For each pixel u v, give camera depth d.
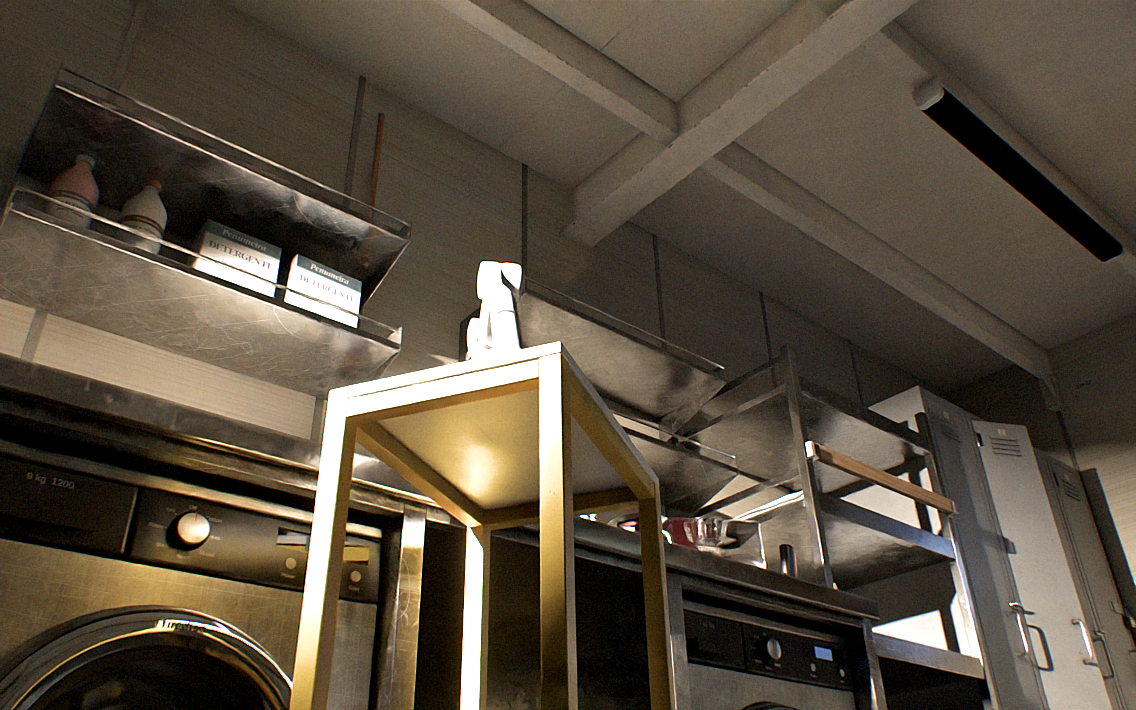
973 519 3.069
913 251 3.538
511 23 2.430
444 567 1.772
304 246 2.153
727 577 1.856
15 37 2.043
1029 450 3.388
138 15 2.283
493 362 1.077
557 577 0.920
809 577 3.004
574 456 1.293
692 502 2.726
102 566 1.178
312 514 1.397
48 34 2.099
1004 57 2.732
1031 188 2.925
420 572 1.423
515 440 1.244
